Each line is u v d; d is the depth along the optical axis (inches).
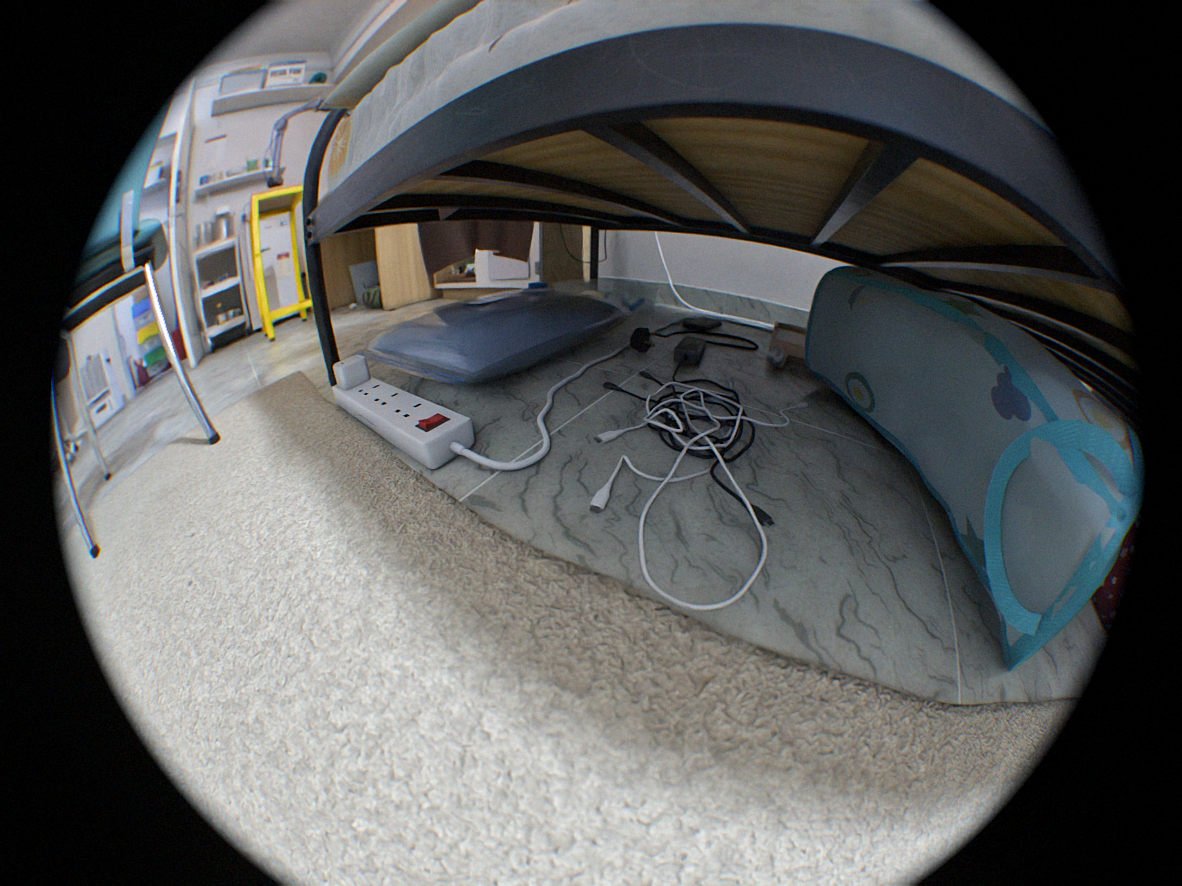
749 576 8.31
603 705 5.26
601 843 2.74
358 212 10.07
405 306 51.35
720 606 7.44
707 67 3.03
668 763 4.14
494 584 7.68
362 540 8.41
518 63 4.38
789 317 37.81
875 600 6.91
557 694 5.45
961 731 2.23
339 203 10.12
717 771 3.85
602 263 48.42
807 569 8.30
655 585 8.08
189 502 7.74
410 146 6.76
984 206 3.60
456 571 7.90
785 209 17.81
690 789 3.62
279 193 29.46
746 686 5.36
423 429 12.02
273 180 29.27
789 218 20.73
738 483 11.88
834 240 24.75
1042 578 2.24
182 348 56.73
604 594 7.62
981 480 5.57
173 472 9.09
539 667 5.95
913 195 6.45
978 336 5.95
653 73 3.49
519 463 11.95
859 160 5.83
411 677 5.33
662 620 6.98
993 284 10.23
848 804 2.33
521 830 2.88
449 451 12.26
